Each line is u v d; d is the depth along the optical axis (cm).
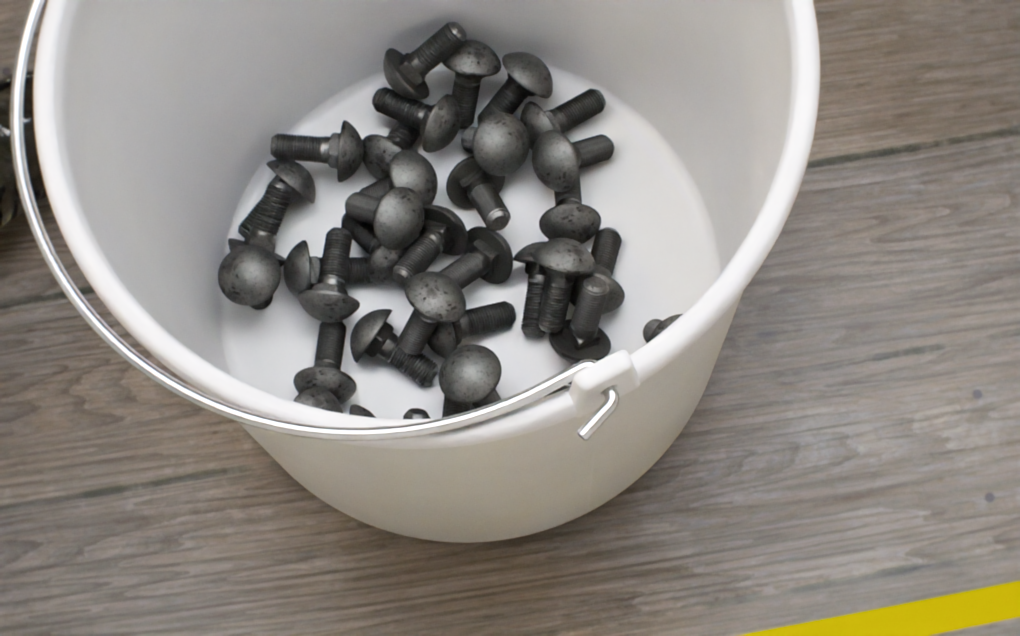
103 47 90.6
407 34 111.3
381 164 110.1
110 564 107.2
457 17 110.3
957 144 112.0
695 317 79.9
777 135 89.2
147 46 95.1
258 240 109.0
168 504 108.0
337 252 107.9
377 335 107.2
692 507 106.6
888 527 105.8
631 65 108.6
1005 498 105.9
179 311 100.1
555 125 110.6
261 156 112.1
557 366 108.7
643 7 102.6
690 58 102.1
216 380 80.0
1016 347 108.3
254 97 107.7
